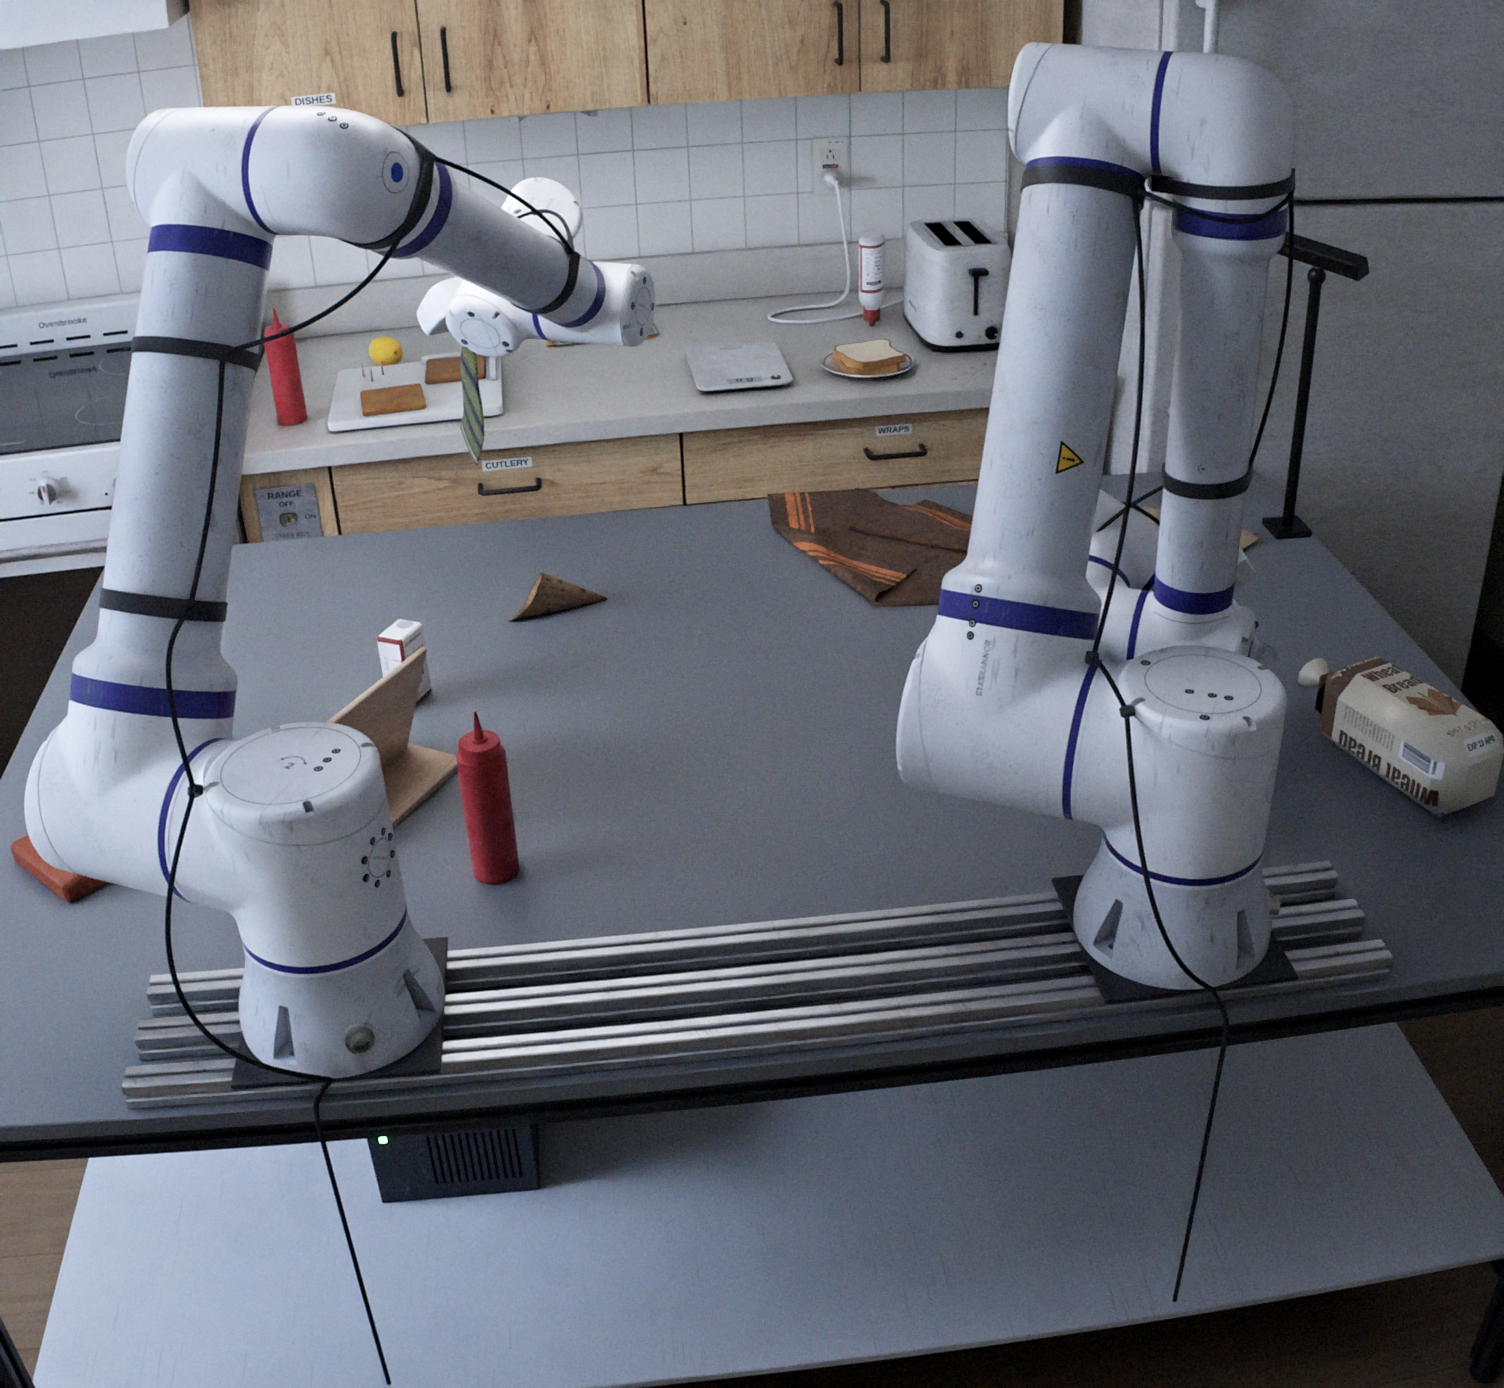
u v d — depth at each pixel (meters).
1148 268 2.721
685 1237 2.050
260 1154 2.190
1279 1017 1.605
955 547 2.470
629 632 2.305
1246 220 1.482
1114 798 1.513
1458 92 2.561
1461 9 2.488
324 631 2.344
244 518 2.801
